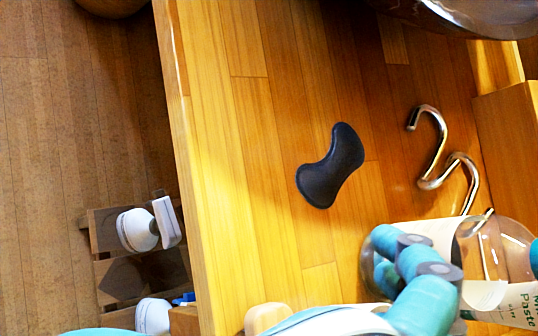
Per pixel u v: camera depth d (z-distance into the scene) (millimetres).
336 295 435
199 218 377
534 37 663
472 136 592
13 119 1017
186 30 401
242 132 413
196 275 388
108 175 1102
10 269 963
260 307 360
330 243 442
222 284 377
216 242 380
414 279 131
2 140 998
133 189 1127
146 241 856
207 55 408
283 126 437
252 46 435
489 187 591
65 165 1056
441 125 546
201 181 383
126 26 1193
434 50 582
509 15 459
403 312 111
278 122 435
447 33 399
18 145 1013
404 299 118
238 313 379
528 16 451
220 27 420
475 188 555
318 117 462
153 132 1180
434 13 357
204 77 402
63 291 1008
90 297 1034
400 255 152
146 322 868
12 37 1046
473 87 612
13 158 1003
